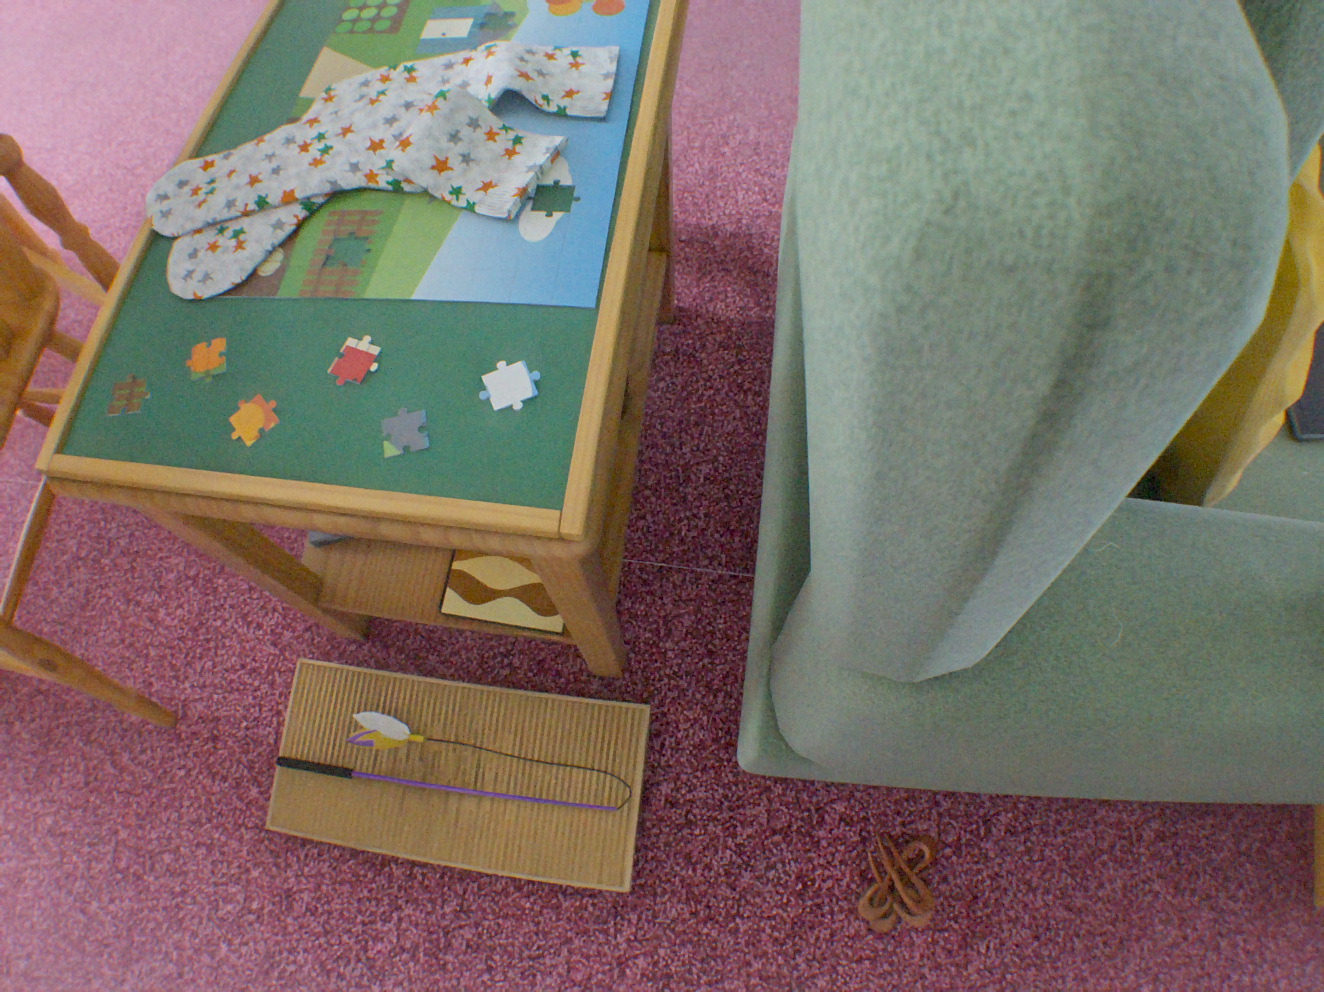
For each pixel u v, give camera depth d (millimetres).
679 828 935
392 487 492
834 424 214
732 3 1469
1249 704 392
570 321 529
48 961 885
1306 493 610
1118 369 139
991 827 912
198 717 1006
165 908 913
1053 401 148
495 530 481
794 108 1347
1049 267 126
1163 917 852
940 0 130
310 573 863
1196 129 114
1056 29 117
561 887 916
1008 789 711
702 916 896
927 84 129
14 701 1021
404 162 550
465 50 637
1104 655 403
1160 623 402
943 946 865
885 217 138
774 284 1206
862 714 450
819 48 167
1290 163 238
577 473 481
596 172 574
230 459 506
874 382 174
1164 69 114
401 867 930
